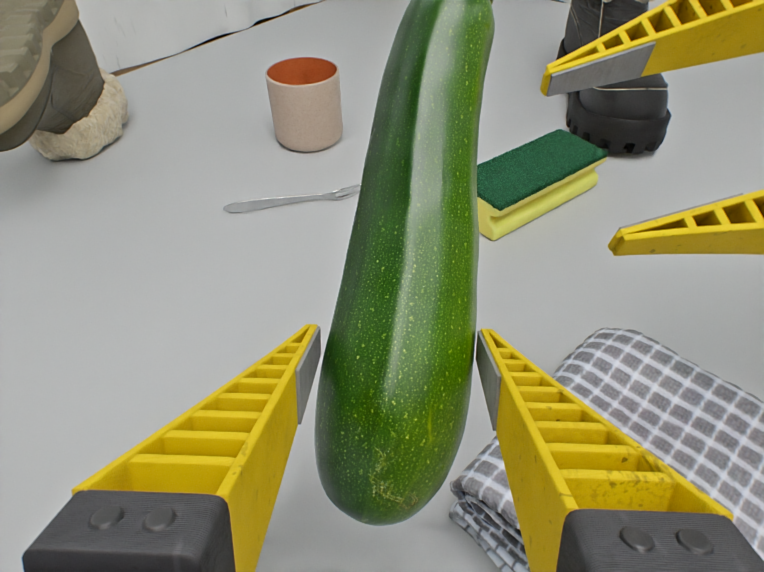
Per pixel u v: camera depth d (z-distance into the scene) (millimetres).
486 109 655
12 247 466
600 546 74
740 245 159
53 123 517
